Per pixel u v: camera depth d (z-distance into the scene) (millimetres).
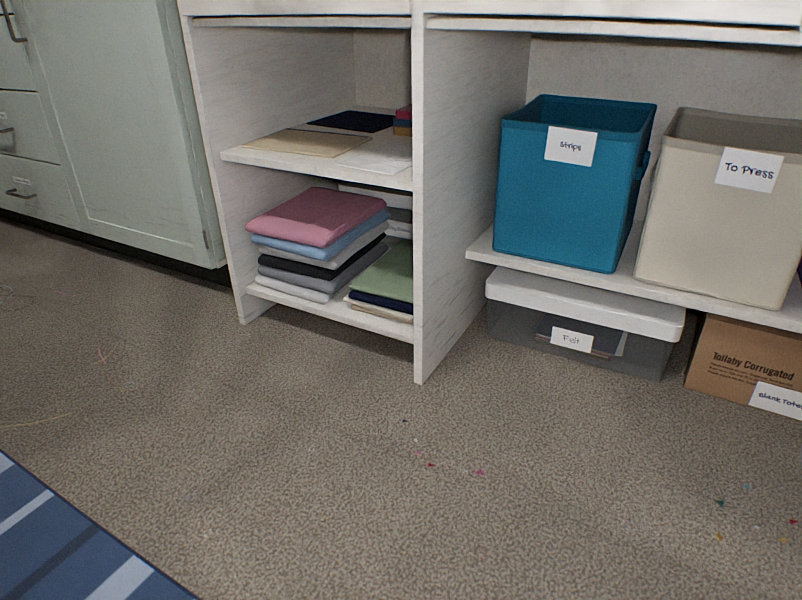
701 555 751
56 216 1605
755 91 1022
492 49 996
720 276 919
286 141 1127
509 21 701
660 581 720
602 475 884
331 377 1119
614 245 991
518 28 699
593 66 1146
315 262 1155
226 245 1188
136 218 1408
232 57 1059
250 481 887
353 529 806
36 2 1208
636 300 1076
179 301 1398
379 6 756
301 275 1190
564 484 870
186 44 974
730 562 740
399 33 1322
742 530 783
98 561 754
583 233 1008
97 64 1203
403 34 1318
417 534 797
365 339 1235
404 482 881
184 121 1160
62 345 1233
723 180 845
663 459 909
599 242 1000
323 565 755
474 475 891
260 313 1332
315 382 1106
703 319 1039
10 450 947
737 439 943
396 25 778
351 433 980
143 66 1133
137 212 1393
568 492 856
